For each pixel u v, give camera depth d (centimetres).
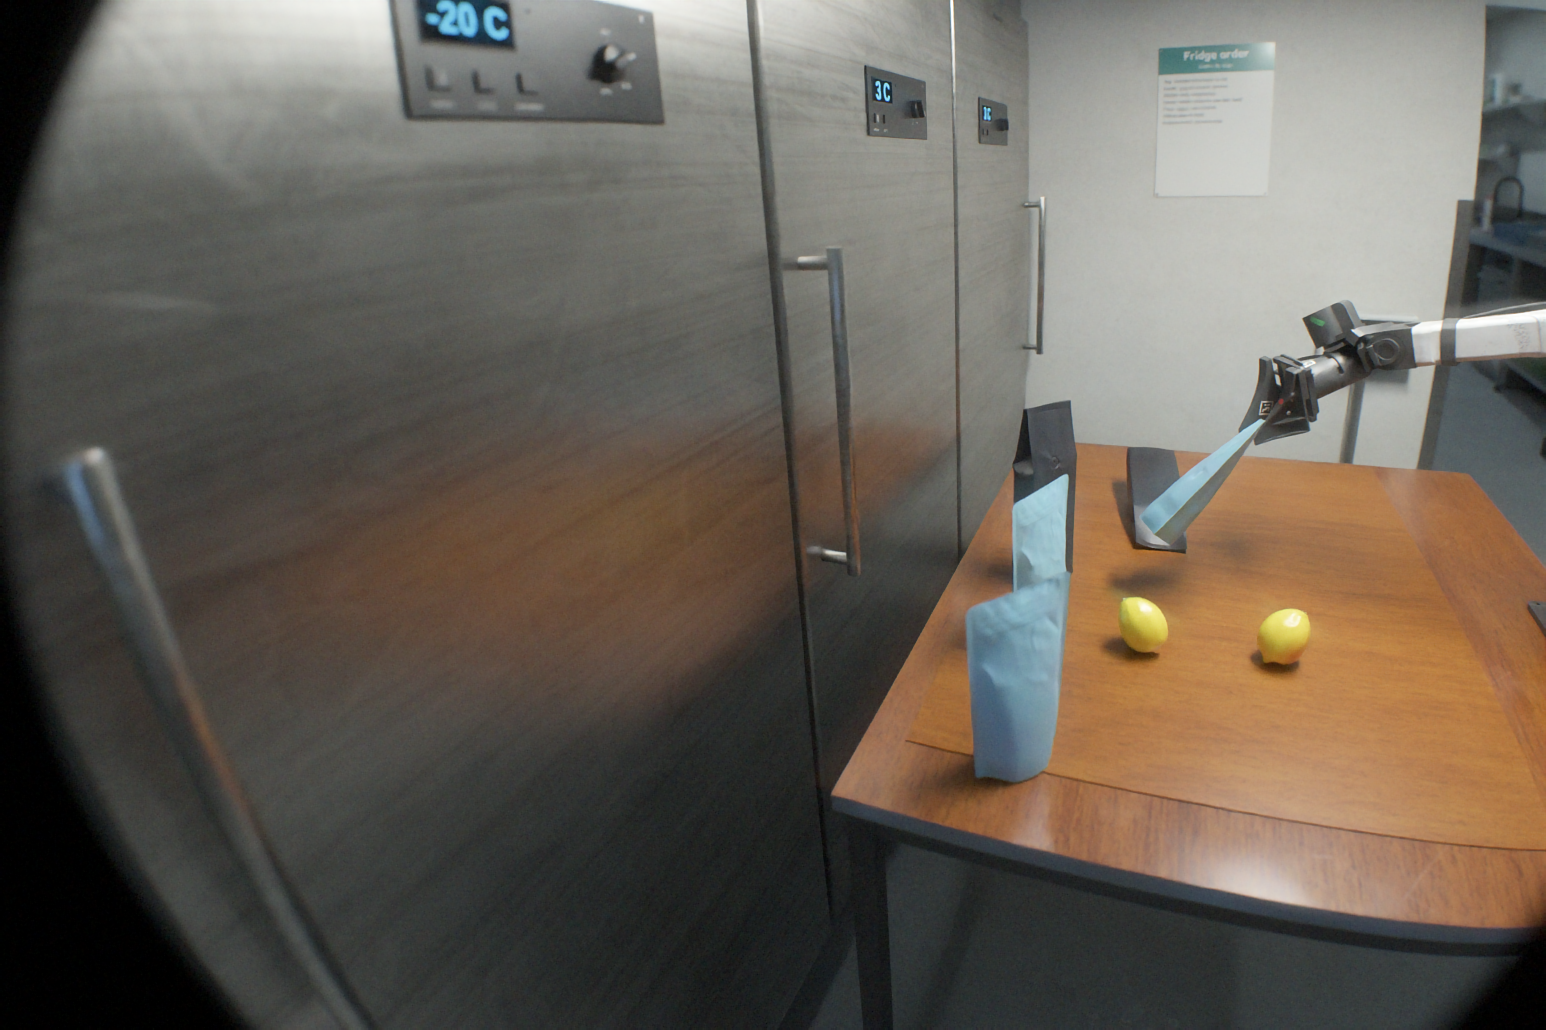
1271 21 180.2
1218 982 122.3
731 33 76.7
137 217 32.0
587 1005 67.1
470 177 50.3
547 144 56.3
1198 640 100.3
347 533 44.3
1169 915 137.0
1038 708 77.5
